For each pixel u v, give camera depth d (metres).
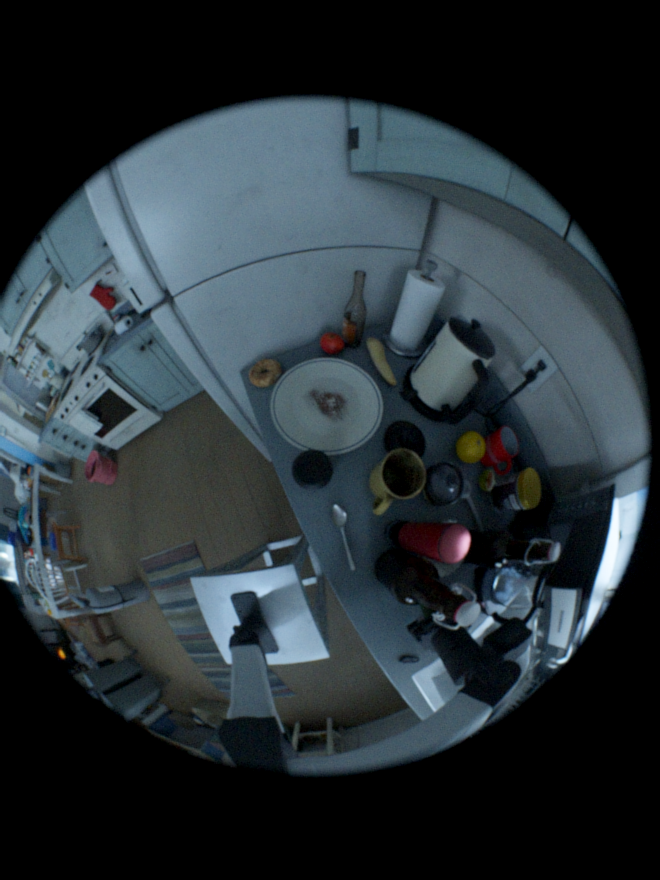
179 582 1.001
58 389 0.728
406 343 0.485
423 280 0.309
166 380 1.260
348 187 0.162
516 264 0.141
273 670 0.718
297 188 0.153
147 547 1.098
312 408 0.450
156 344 0.963
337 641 0.839
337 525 0.351
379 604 0.286
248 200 0.153
